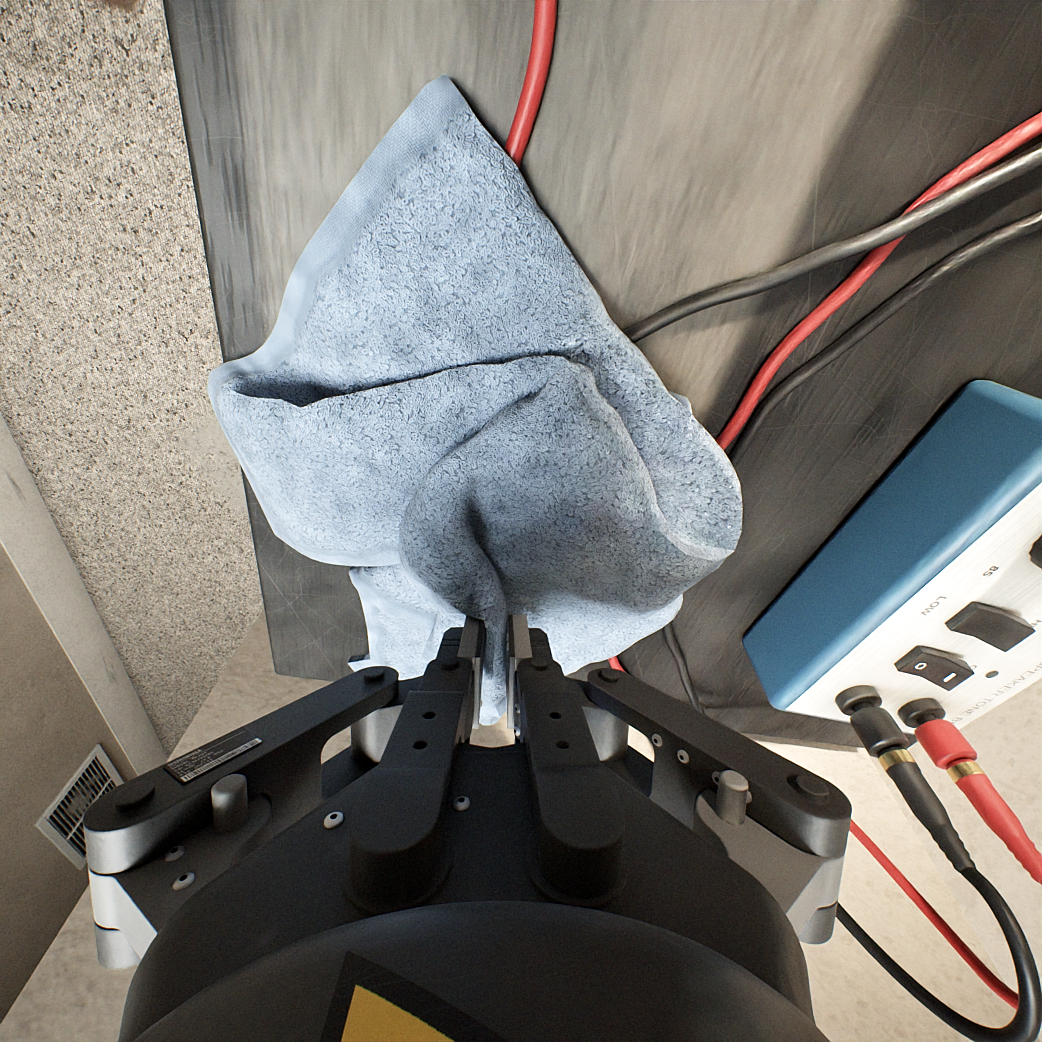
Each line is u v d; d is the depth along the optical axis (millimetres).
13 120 761
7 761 1262
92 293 916
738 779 83
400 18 108
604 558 142
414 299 126
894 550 168
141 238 861
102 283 906
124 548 1309
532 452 122
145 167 798
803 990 53
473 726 131
